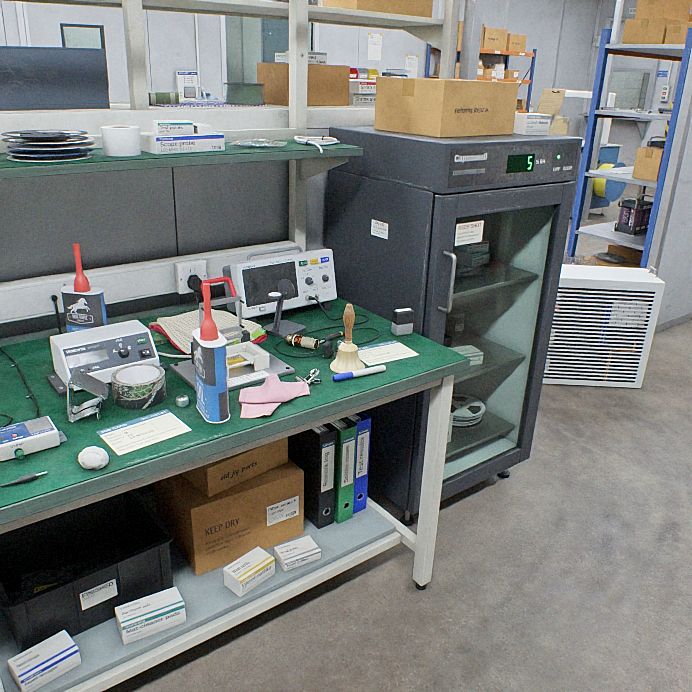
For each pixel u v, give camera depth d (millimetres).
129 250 1797
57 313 1640
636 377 3207
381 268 1954
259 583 1688
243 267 1721
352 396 1414
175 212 1844
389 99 1878
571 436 2778
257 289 1755
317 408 1361
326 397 1401
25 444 1143
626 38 3683
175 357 1566
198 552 1680
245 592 1654
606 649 1734
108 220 1734
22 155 1332
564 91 6285
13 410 1302
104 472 1116
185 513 1673
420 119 1809
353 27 7555
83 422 1269
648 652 1726
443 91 1726
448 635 1767
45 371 1471
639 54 3925
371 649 1716
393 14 2175
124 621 1481
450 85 1733
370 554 1864
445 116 1759
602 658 1706
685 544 2142
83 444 1195
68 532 1715
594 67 10355
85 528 1744
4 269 1616
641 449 2696
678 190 3553
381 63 7962
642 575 2002
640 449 2695
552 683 1630
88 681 1419
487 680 1635
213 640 1725
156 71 6384
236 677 1620
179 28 6375
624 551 2104
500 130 1934
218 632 1594
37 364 1503
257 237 2032
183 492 1681
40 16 5611
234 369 1491
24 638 1421
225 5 1878
